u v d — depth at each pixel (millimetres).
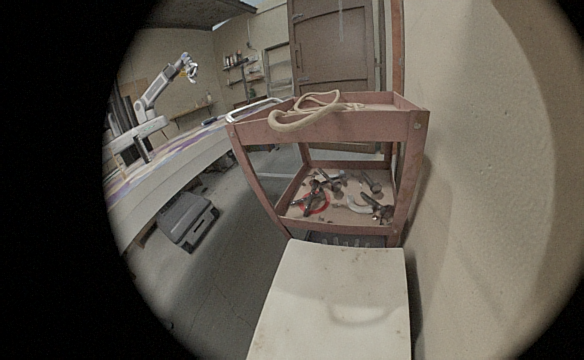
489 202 108
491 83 96
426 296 197
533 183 59
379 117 215
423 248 271
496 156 102
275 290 197
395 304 181
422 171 328
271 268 628
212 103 1470
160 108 758
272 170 1540
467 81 135
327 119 223
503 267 68
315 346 115
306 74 1417
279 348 100
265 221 930
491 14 63
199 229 659
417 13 231
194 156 235
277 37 1353
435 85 230
